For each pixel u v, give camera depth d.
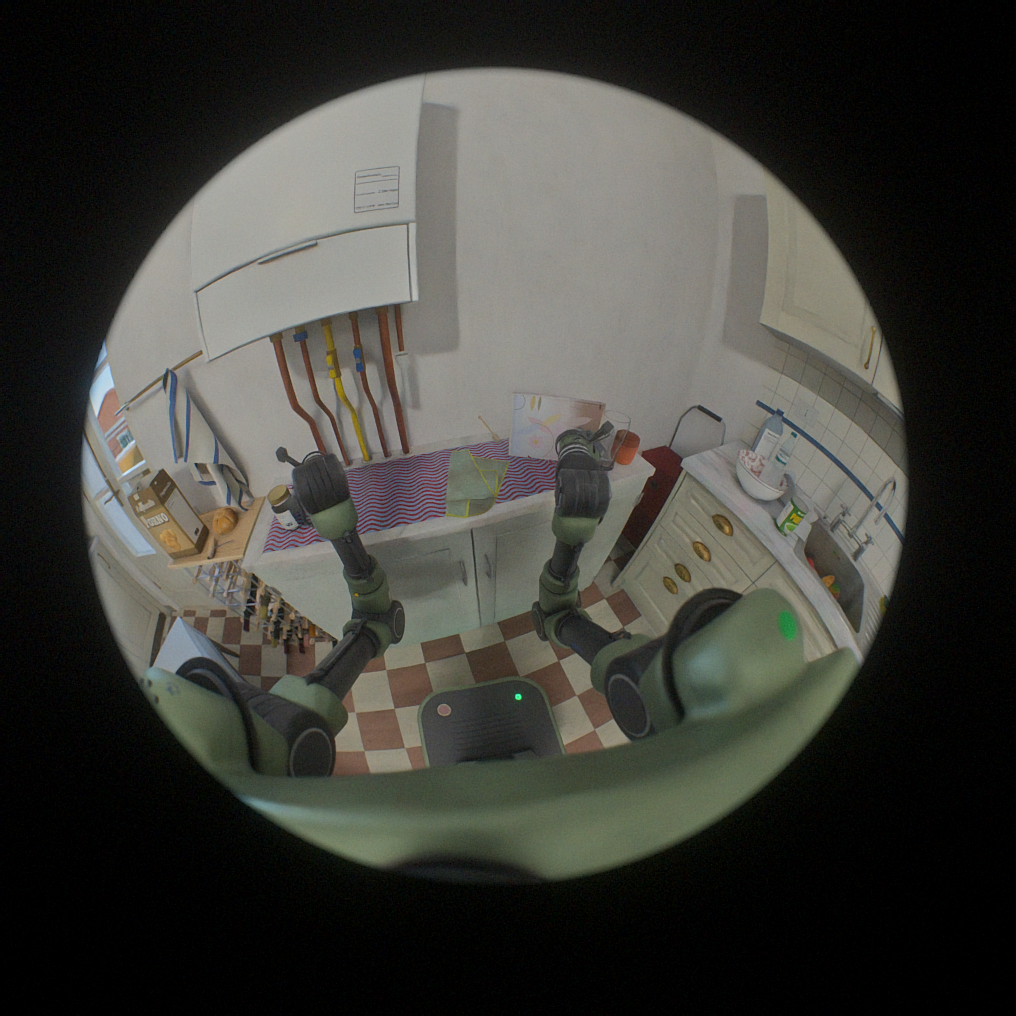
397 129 0.112
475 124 0.223
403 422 0.717
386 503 0.603
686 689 0.100
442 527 0.553
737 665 0.080
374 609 0.428
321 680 0.224
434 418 0.783
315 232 0.197
